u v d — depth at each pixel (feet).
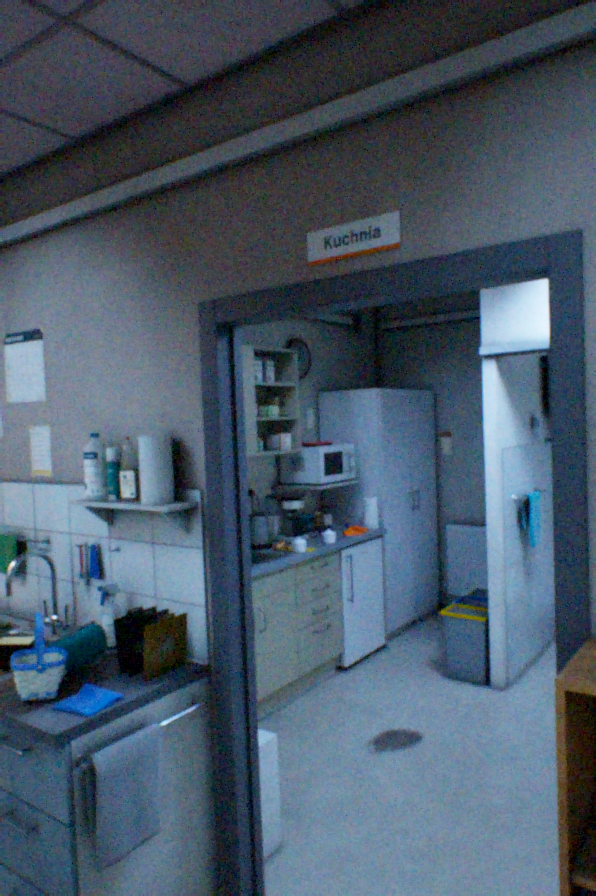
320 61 6.042
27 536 9.331
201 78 6.806
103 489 7.843
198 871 7.186
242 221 6.702
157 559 7.723
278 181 6.404
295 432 14.826
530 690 13.270
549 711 12.305
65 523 8.772
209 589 7.288
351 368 18.467
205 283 7.056
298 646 13.140
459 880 7.920
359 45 5.795
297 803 9.649
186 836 7.044
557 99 4.853
